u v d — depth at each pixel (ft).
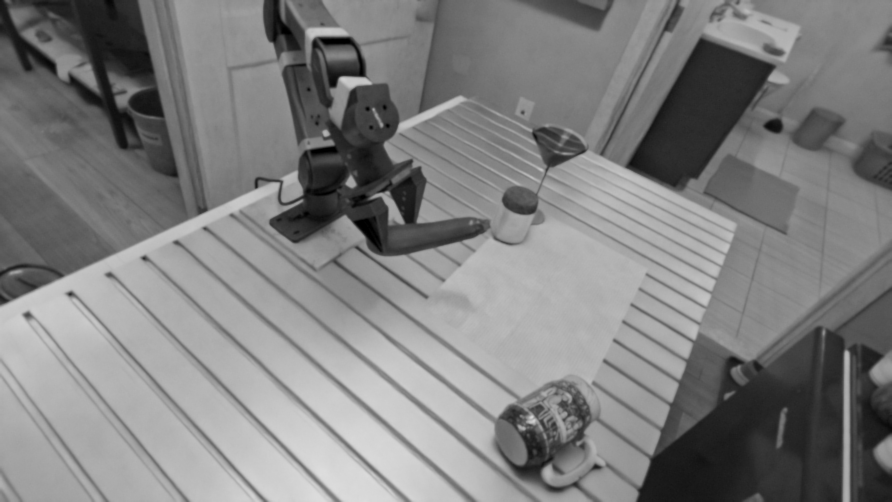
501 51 6.335
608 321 2.769
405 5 5.382
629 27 5.268
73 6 5.822
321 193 2.759
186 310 2.314
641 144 9.414
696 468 3.267
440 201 3.341
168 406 1.964
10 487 1.690
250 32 4.204
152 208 6.405
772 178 10.460
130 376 2.024
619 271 3.124
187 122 4.429
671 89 8.624
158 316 2.262
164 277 2.483
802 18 11.565
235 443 1.900
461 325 2.551
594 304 2.853
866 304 5.089
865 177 11.327
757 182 10.199
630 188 3.948
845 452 2.288
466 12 6.377
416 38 5.833
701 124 8.595
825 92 11.956
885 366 2.542
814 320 5.533
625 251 3.298
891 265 4.811
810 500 2.033
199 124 4.355
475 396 2.250
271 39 2.613
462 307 2.647
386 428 2.097
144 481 1.745
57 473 1.714
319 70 2.037
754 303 7.208
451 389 2.299
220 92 4.325
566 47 5.790
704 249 3.487
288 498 1.788
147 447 1.831
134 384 2.002
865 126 11.798
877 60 11.116
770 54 7.590
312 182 2.595
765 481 2.391
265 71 4.562
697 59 8.159
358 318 2.464
